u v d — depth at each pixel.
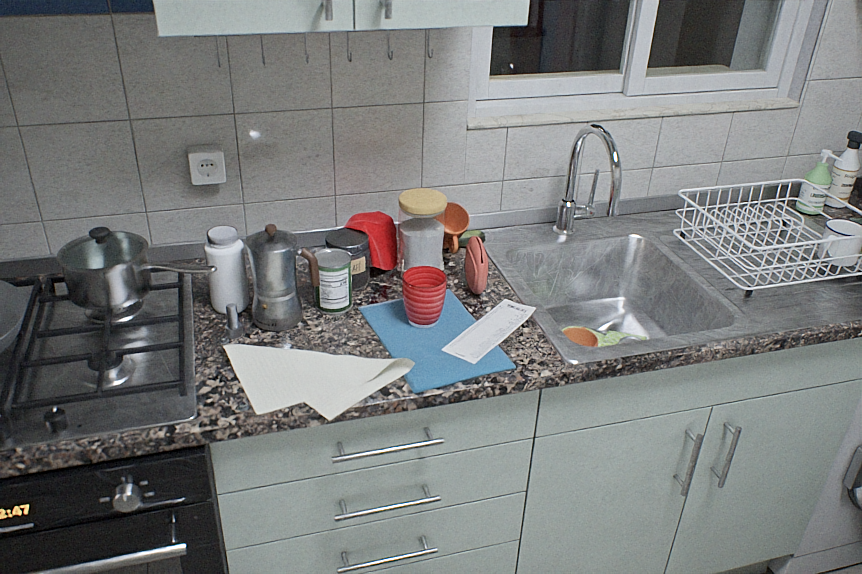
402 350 1.400
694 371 1.502
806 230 1.904
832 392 1.662
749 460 1.703
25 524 1.185
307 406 1.262
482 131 1.736
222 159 1.555
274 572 1.458
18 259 1.572
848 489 1.914
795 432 1.698
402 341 1.424
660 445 1.589
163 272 1.611
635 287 1.885
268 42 1.507
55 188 1.535
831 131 2.020
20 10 1.361
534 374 1.356
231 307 1.394
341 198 1.722
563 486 1.568
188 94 1.515
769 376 1.574
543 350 1.420
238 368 1.339
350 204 1.736
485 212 1.837
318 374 1.332
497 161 1.786
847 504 1.933
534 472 1.521
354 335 1.443
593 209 1.822
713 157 1.955
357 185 1.717
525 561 1.661
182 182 1.601
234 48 1.495
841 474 1.855
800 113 1.962
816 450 1.756
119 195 1.578
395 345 1.413
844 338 1.532
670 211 1.960
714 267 1.722
